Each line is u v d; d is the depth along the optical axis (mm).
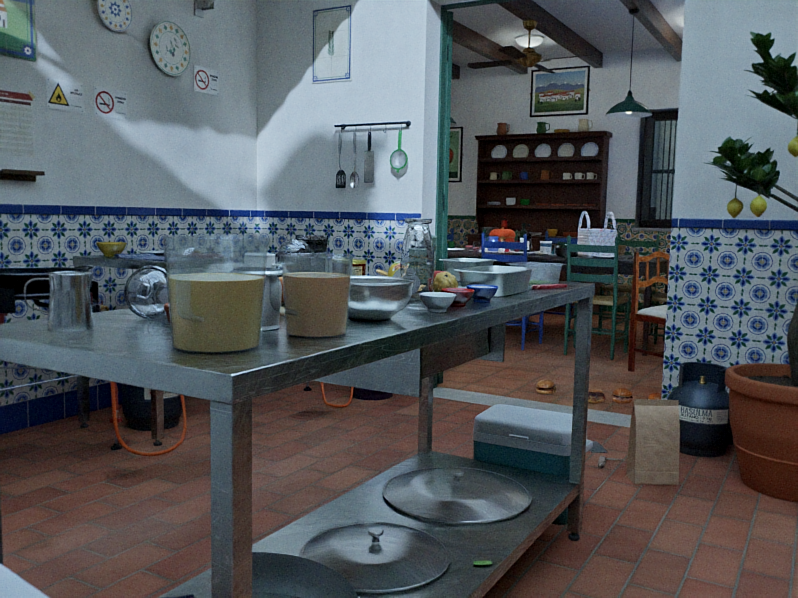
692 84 3569
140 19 4047
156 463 3153
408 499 2227
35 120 3560
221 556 989
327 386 4624
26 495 2773
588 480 3056
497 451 2681
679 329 3680
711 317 3602
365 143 4510
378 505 2232
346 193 4608
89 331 1258
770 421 2832
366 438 3567
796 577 2256
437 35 4371
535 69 8902
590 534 2533
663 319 4978
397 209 4436
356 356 1199
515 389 4649
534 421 2676
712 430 3349
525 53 6511
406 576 1759
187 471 3064
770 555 2401
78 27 3724
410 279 1521
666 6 6580
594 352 5999
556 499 2309
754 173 2642
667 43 7276
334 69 4568
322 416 3938
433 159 4438
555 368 5326
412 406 4183
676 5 6543
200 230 4530
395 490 2304
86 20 3760
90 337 1200
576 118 8705
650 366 5471
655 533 2552
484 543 1987
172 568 2231
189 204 4451
